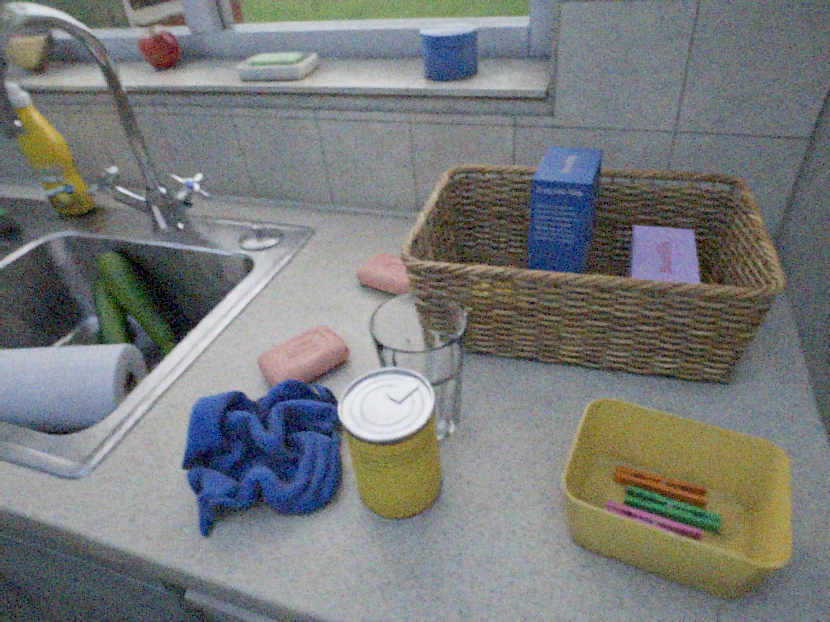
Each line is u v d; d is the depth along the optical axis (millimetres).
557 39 683
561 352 581
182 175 1005
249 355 653
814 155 668
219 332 690
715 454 444
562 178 571
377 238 850
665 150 713
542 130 748
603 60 673
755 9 594
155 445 555
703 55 635
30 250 921
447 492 485
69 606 851
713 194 727
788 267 761
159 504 499
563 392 567
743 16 600
